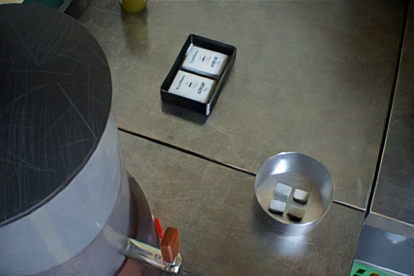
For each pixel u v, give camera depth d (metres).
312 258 0.752
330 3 1.045
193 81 0.899
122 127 0.867
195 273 0.717
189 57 0.930
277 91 0.916
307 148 0.854
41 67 0.363
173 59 0.949
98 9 1.017
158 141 0.856
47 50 0.375
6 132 0.331
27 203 0.317
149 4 1.027
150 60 0.947
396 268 1.128
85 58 0.378
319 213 0.788
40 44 0.378
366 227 1.184
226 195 0.805
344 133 0.872
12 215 0.312
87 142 0.342
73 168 0.332
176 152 0.844
